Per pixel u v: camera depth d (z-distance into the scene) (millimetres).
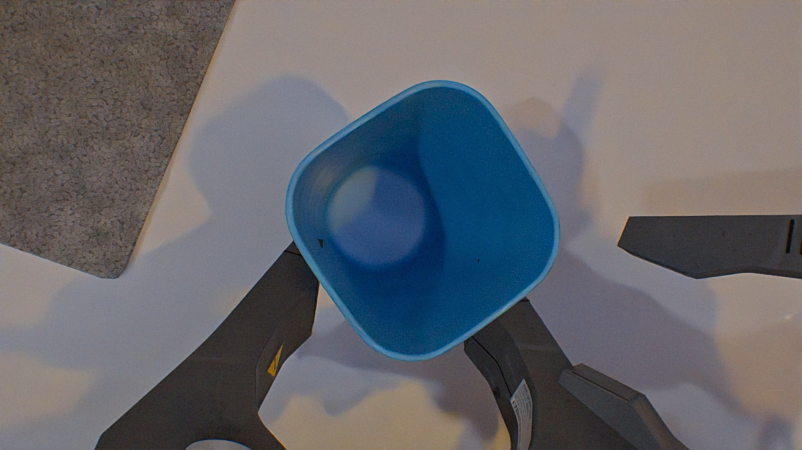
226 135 233
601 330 266
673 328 273
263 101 236
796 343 285
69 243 220
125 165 223
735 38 274
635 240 152
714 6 271
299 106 238
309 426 243
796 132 282
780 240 136
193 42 226
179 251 232
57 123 218
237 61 233
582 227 263
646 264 269
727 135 275
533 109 257
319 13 239
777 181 280
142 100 223
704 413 277
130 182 223
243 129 235
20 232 217
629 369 269
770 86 278
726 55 273
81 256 221
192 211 232
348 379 246
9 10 214
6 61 214
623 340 268
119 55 221
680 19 268
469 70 251
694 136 272
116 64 221
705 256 143
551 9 257
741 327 279
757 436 283
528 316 174
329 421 245
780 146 280
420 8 246
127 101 222
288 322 166
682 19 269
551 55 257
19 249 217
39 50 216
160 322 231
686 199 272
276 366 168
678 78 269
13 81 215
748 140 277
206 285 234
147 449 125
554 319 262
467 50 250
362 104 243
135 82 223
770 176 280
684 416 275
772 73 278
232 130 234
